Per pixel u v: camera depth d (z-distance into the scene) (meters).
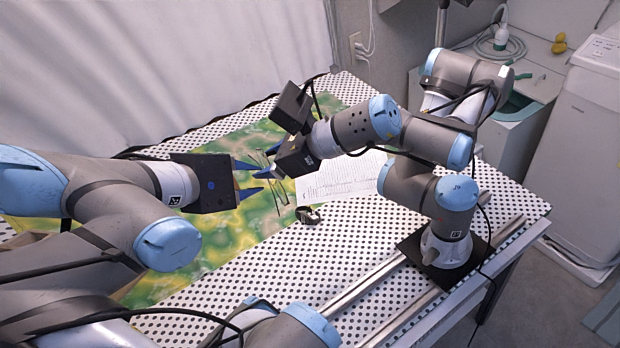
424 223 0.948
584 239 1.662
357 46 1.477
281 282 0.846
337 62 1.352
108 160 0.410
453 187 0.685
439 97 0.688
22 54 0.954
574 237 1.702
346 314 0.797
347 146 0.548
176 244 0.371
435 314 0.799
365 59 1.502
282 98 0.512
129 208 0.364
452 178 0.699
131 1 0.965
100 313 0.335
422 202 0.713
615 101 1.232
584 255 1.715
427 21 1.688
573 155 1.459
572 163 1.483
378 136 0.522
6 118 0.996
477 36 1.925
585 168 1.451
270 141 1.144
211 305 0.812
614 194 1.421
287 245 0.908
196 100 1.139
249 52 1.157
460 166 0.562
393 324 0.750
